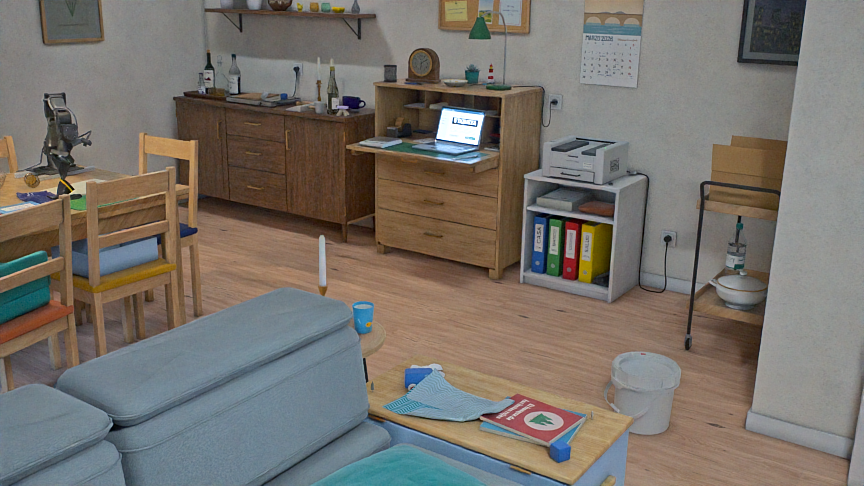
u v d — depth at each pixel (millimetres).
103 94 5963
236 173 6095
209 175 6259
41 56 5542
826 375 3160
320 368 2290
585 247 4760
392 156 5256
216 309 4522
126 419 1839
